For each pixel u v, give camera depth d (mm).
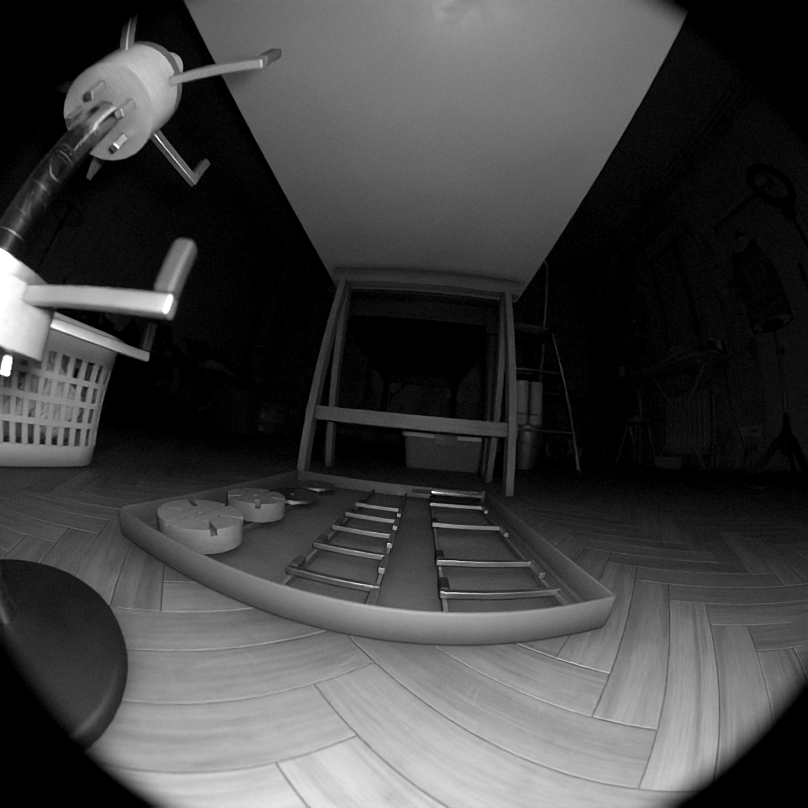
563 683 84
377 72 218
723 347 1152
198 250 2152
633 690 58
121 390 997
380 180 503
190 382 1624
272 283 3909
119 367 967
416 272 892
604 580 201
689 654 61
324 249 791
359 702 77
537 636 129
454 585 213
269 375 3770
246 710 52
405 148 405
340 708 71
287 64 169
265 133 323
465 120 319
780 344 665
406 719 69
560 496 681
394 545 301
